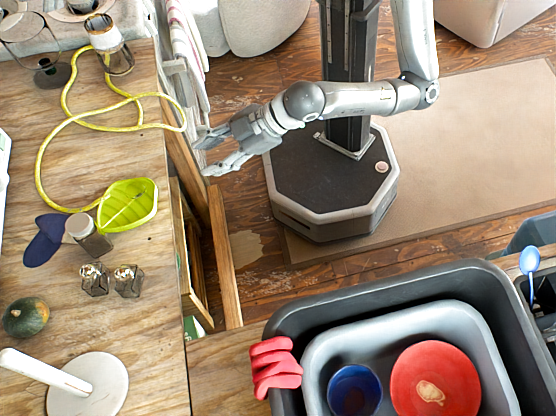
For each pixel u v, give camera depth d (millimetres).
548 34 2688
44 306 929
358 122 1759
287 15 2372
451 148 2269
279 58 2533
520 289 890
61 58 1296
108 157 1142
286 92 920
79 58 1297
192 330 1552
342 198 1819
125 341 933
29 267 1000
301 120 931
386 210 1997
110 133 1177
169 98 1254
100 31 1140
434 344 886
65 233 1033
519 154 2264
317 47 2582
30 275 993
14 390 884
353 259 1980
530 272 892
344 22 1406
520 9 2507
